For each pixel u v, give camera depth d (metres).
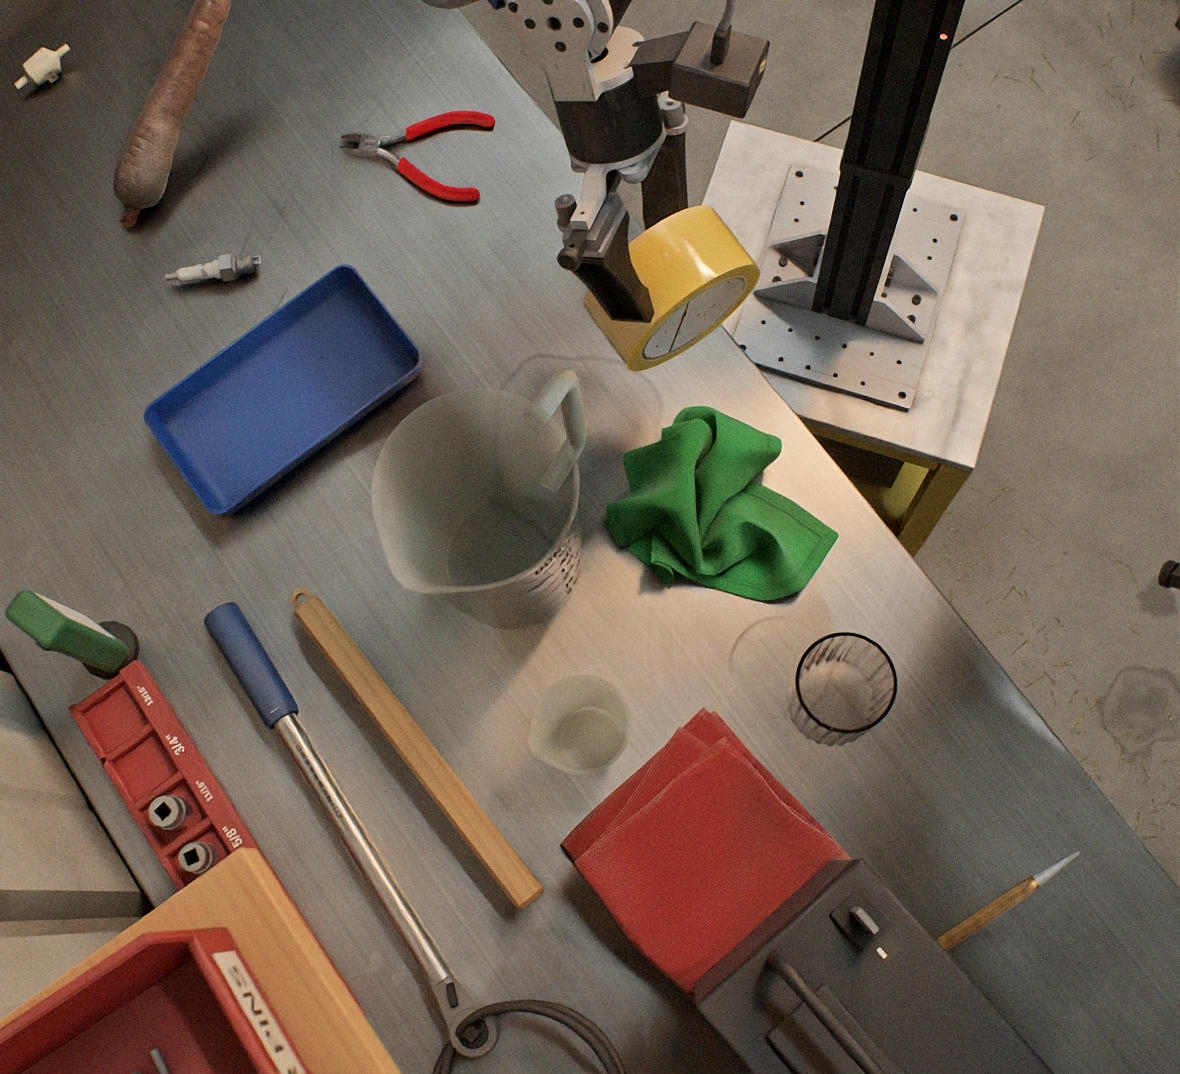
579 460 1.024
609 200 0.748
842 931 0.771
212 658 1.005
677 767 0.948
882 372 1.421
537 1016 0.924
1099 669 1.800
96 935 0.847
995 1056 0.750
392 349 1.055
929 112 1.036
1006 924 0.916
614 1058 0.902
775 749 0.958
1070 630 1.816
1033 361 1.917
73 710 0.986
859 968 0.766
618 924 0.935
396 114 1.112
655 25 2.102
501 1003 0.894
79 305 1.089
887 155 1.113
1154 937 0.906
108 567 1.029
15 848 0.821
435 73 1.119
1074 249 1.956
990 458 1.885
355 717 0.986
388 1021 0.930
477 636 0.995
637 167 0.742
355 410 1.044
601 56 0.730
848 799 0.946
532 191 1.084
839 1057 0.749
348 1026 0.462
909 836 0.936
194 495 1.039
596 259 0.738
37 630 0.883
